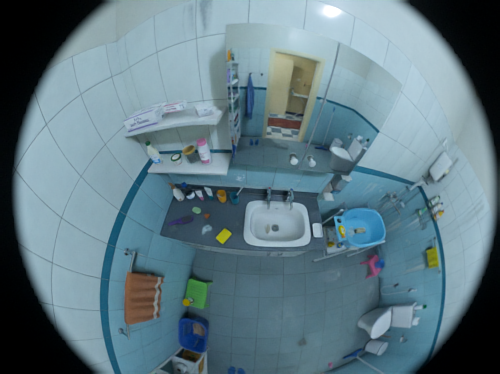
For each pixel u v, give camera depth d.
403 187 0.844
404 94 0.226
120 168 0.435
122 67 0.190
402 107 0.290
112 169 0.380
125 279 0.376
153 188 0.743
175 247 1.020
